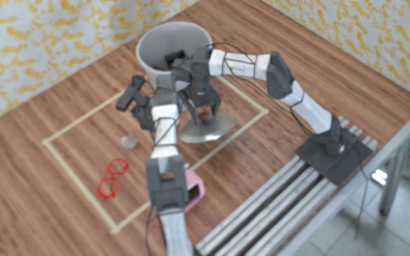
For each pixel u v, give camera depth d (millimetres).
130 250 1596
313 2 2245
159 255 1584
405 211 2549
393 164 2282
